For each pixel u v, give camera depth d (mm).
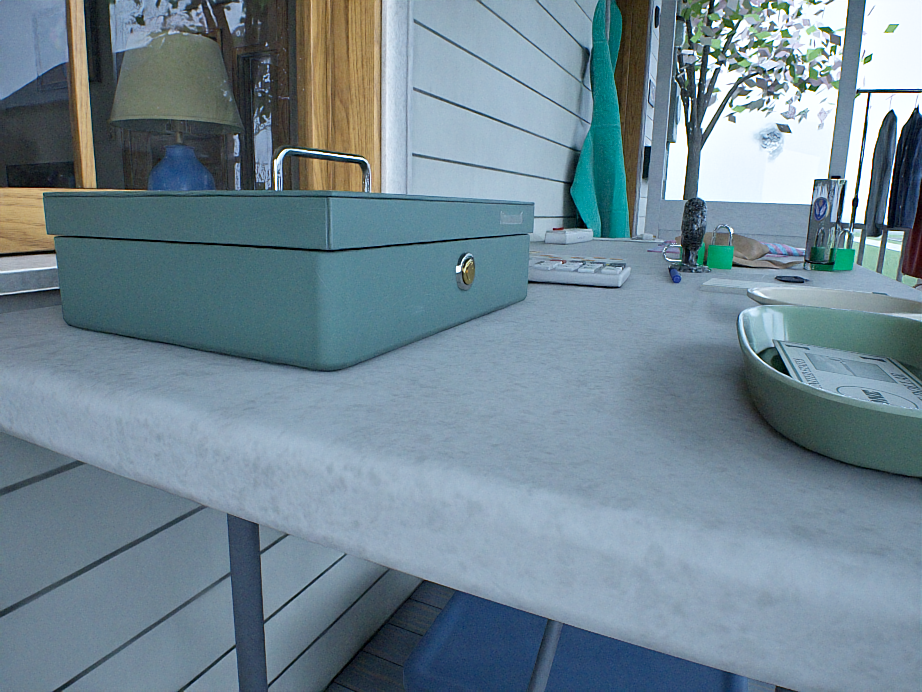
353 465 205
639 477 191
